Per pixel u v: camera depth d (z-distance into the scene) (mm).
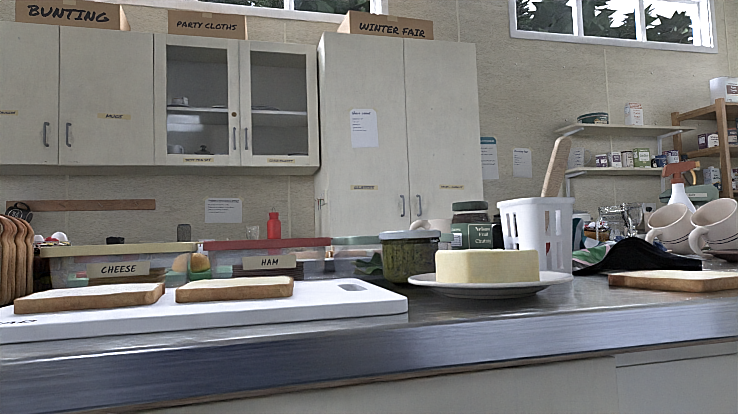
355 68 2513
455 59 2669
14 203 2497
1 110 2238
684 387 462
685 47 3758
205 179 2769
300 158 2580
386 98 2544
